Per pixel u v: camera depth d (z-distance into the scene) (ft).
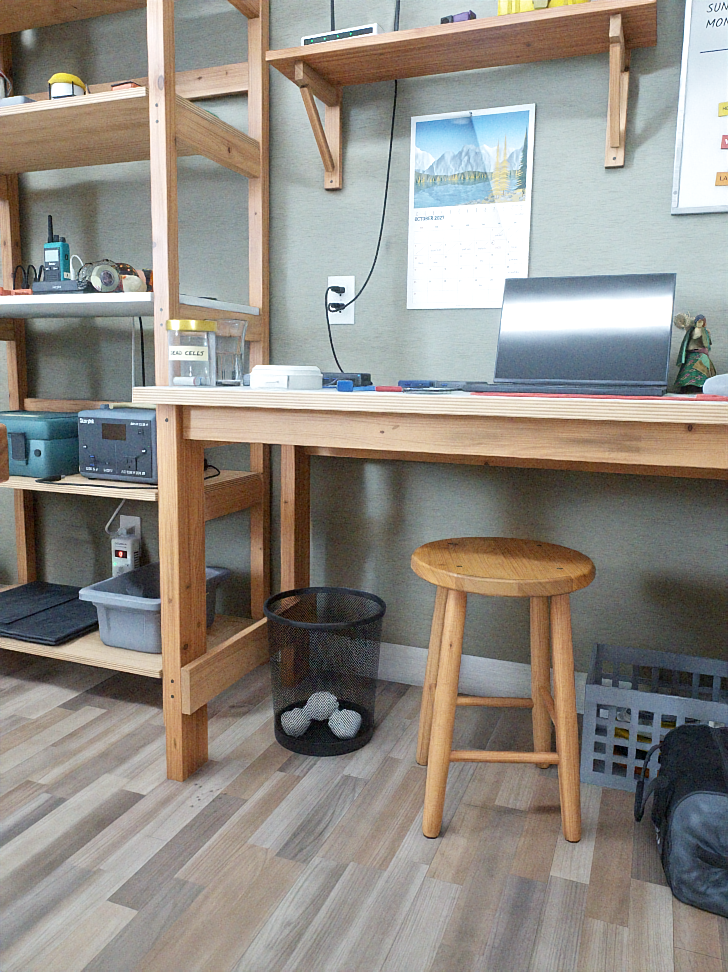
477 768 4.925
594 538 5.584
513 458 5.397
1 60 6.756
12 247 6.999
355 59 5.233
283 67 5.392
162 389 4.259
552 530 5.688
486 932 3.481
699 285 5.119
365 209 5.898
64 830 4.194
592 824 4.331
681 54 4.984
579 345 4.700
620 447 3.564
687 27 4.906
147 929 3.465
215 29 6.163
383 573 6.237
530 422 3.702
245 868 3.900
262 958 3.305
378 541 6.217
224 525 6.738
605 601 5.613
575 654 5.745
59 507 7.403
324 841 4.134
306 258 6.129
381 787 4.681
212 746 5.155
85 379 7.090
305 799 4.536
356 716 5.068
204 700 4.746
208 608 6.182
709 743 4.064
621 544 5.520
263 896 3.694
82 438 5.659
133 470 5.495
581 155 5.283
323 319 6.143
